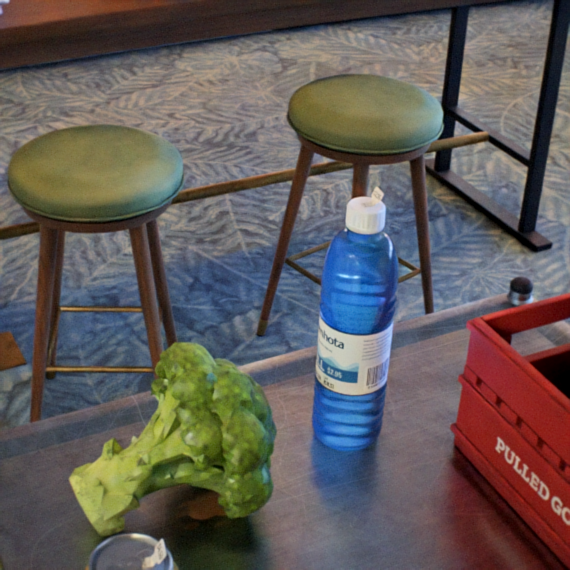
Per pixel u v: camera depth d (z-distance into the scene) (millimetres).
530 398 885
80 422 1006
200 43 4561
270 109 3989
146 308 2165
